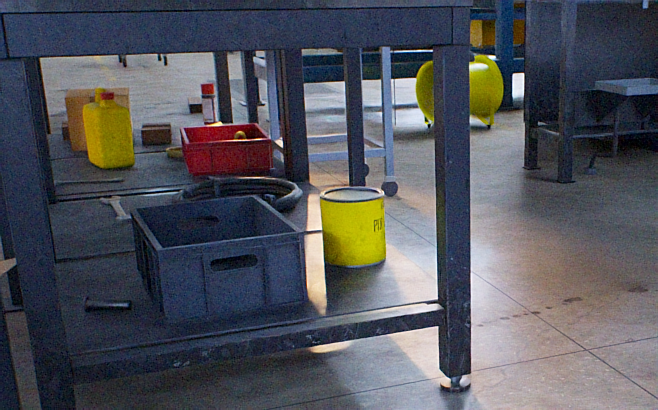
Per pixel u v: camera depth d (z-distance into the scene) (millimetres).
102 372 1768
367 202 2267
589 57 4522
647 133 4858
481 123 5913
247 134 3747
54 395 1733
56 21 1557
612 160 4735
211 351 1847
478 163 4658
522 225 3505
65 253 2424
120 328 1910
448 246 1990
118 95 3820
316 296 2101
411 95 7285
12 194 1605
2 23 1528
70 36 1572
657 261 3065
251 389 2118
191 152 3328
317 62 6822
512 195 3982
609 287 2810
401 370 2220
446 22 1844
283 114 3254
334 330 1946
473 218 3606
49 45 1563
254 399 2068
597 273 2942
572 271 2962
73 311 2007
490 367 2236
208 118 4444
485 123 5728
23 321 2533
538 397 2078
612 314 2587
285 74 3144
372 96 7224
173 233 2233
